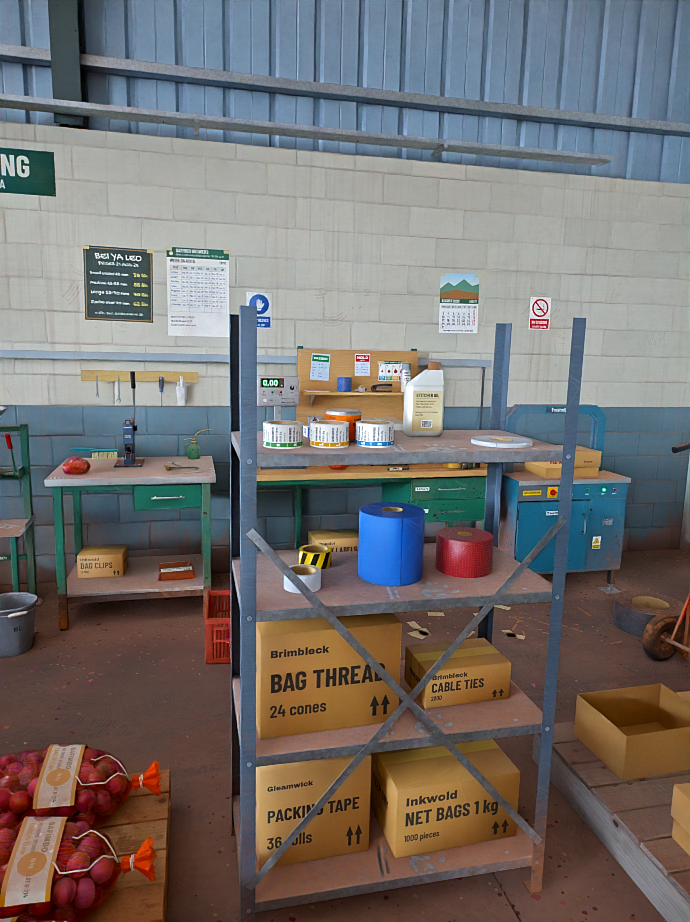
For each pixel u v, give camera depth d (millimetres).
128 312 4272
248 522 1607
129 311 4272
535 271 4864
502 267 4797
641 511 5408
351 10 4394
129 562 4246
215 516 4620
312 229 4455
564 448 1770
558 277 4908
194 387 4445
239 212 4328
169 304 4319
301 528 4776
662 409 5300
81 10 4048
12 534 3657
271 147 4310
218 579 4570
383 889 1871
